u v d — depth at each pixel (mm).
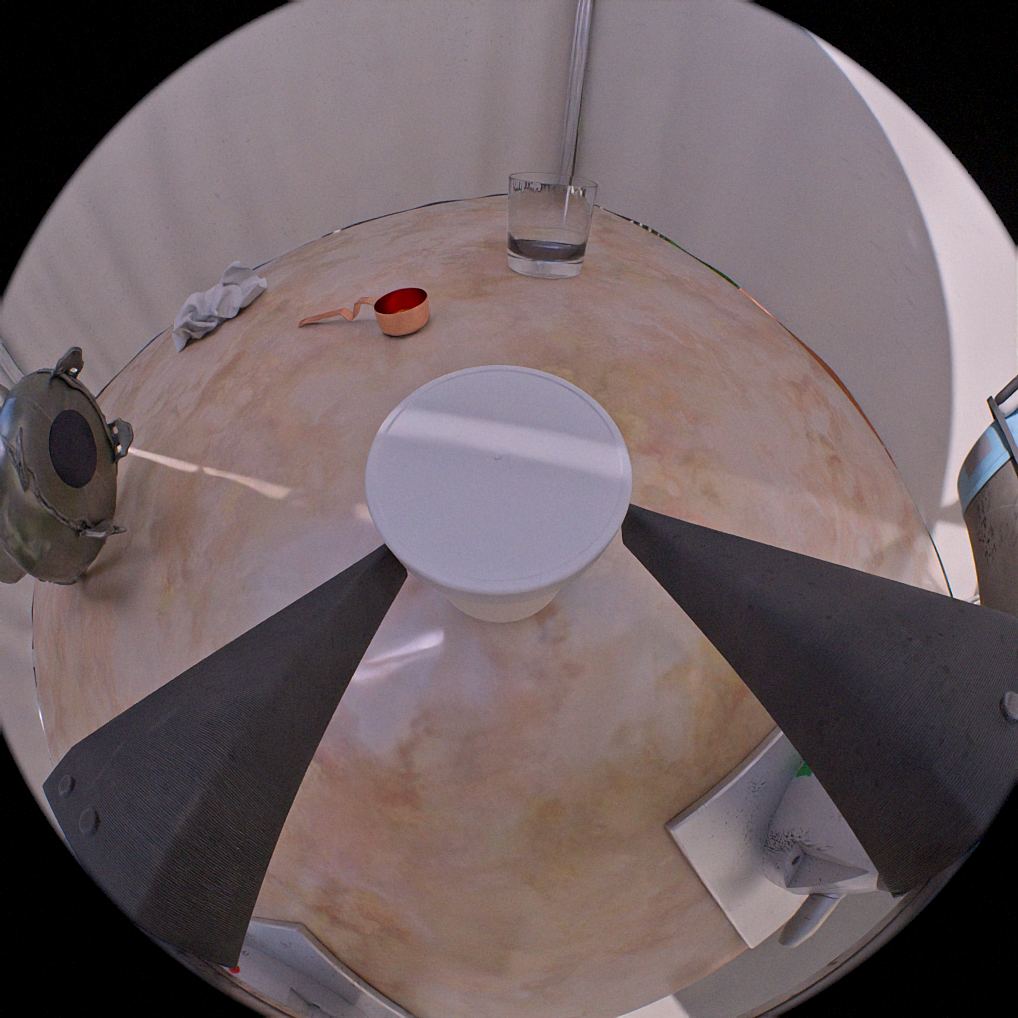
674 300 289
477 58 154
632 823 112
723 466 198
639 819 112
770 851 80
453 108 253
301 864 83
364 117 210
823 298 235
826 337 267
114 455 126
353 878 86
